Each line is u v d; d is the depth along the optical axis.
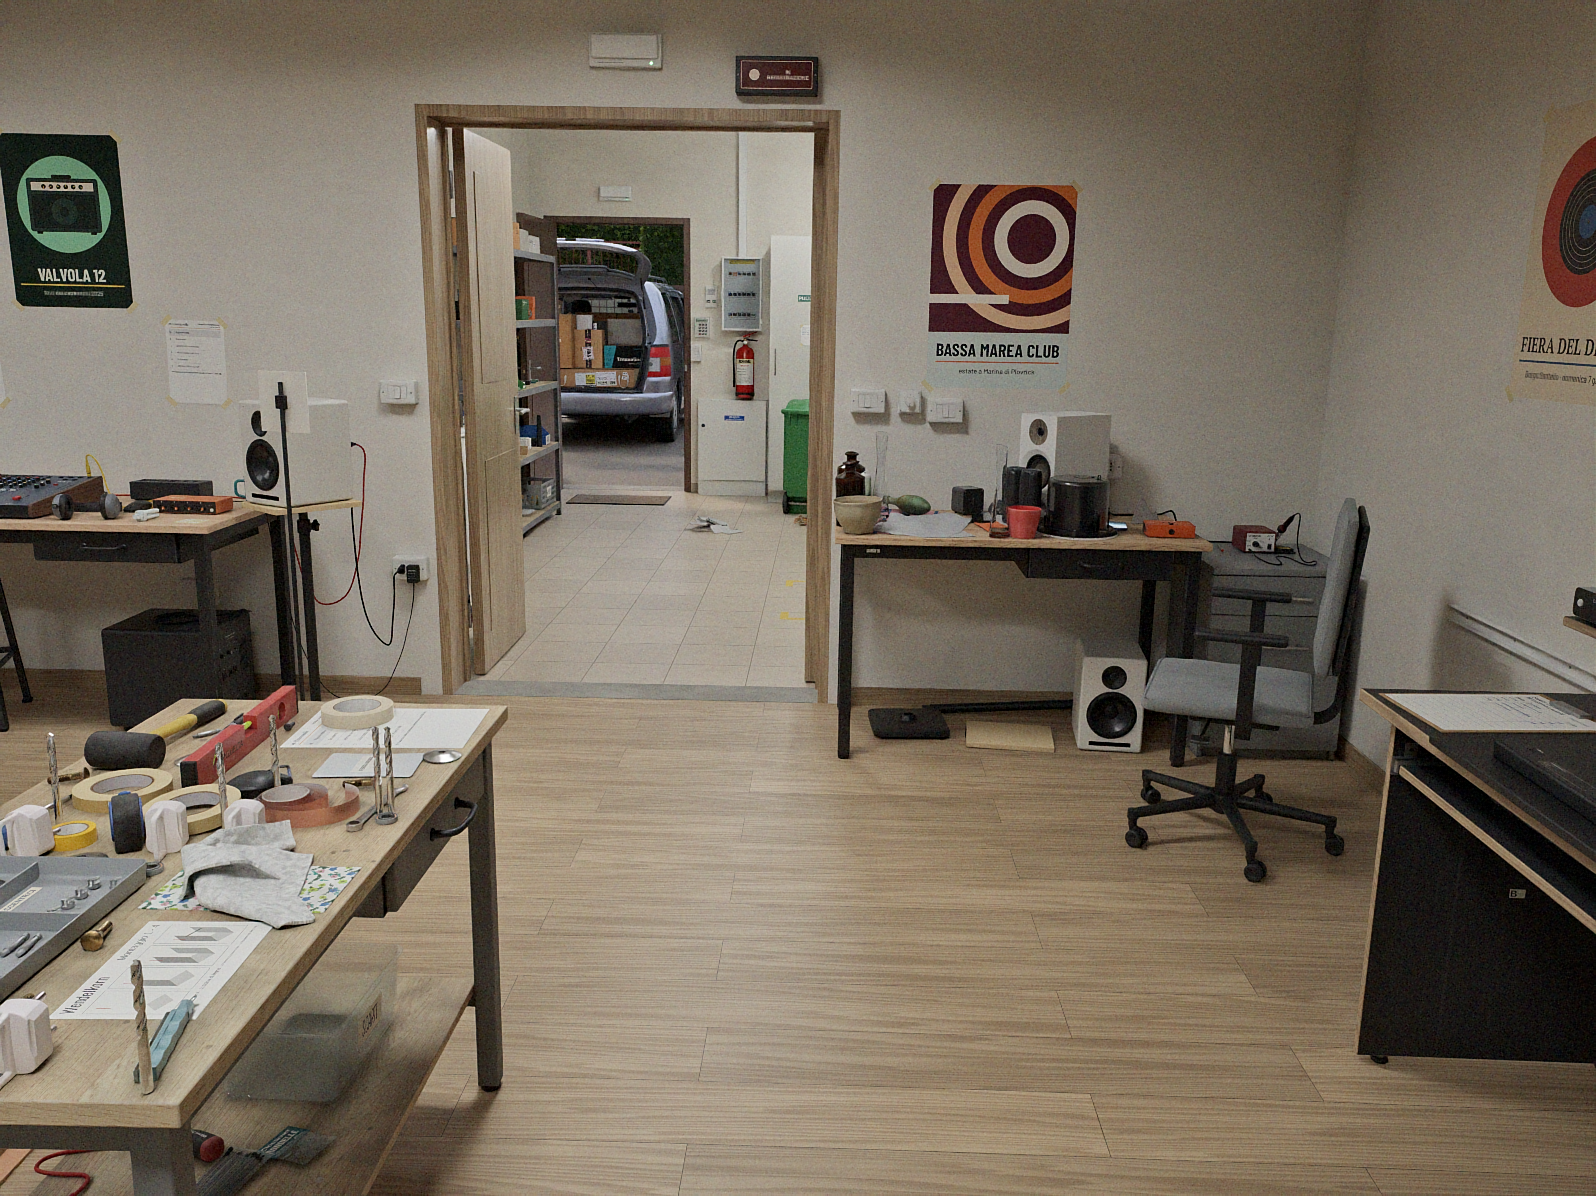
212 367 4.672
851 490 4.232
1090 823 3.775
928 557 4.132
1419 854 2.497
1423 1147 2.333
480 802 2.317
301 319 4.627
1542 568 3.191
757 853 3.528
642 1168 2.236
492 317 5.150
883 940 3.053
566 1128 2.341
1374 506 4.170
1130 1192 2.197
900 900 3.261
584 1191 2.176
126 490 4.780
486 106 4.452
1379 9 4.234
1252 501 4.674
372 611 4.855
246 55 4.439
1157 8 4.327
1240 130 4.403
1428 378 3.817
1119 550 4.093
